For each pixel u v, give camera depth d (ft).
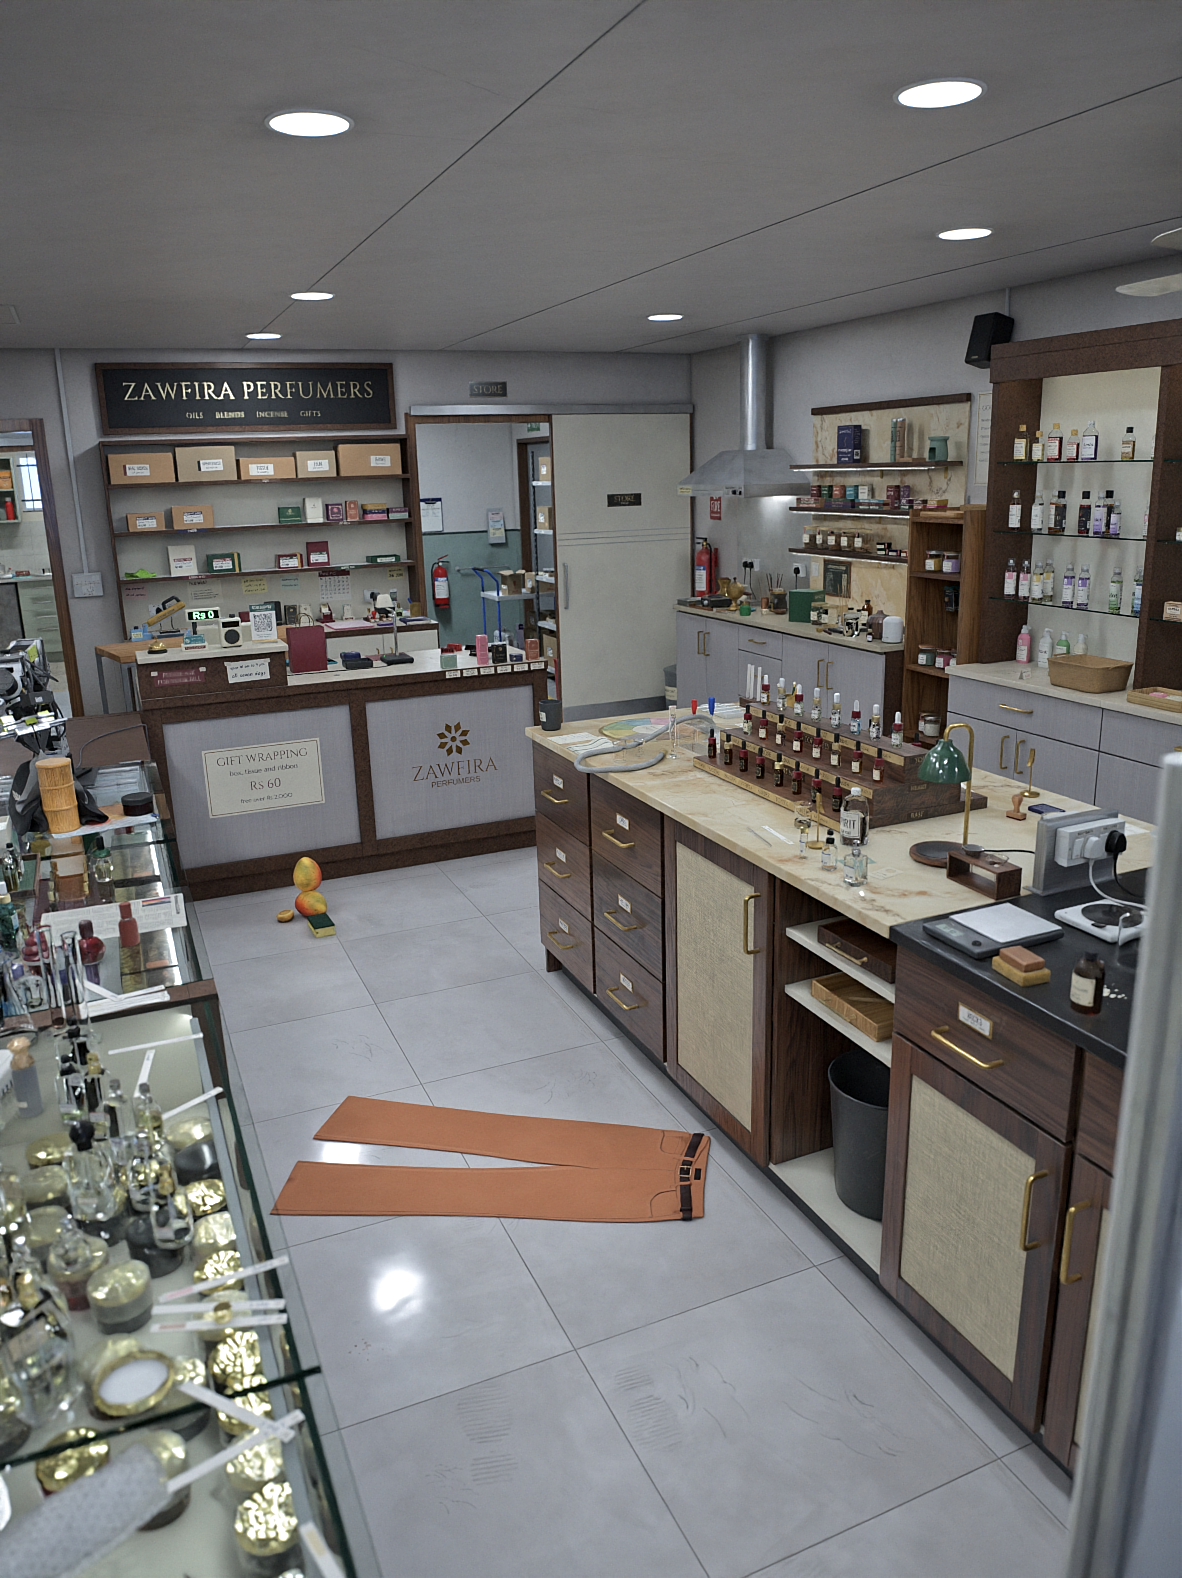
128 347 21.050
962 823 9.059
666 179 10.098
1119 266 15.041
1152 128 8.726
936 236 12.849
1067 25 6.604
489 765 17.605
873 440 20.217
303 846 16.705
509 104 7.885
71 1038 5.631
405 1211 9.234
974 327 16.979
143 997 6.761
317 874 15.465
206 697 15.530
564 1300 8.209
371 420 23.244
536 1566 6.158
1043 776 15.629
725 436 24.898
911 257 14.235
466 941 14.634
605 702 26.757
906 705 18.691
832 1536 6.281
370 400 23.143
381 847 17.137
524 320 19.324
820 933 8.249
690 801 9.873
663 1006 10.549
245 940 14.848
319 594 23.632
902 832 8.883
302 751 16.372
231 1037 12.258
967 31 6.692
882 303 18.329
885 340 19.615
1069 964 6.474
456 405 23.719
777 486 21.910
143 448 21.636
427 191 10.273
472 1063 11.593
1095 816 7.577
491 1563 6.182
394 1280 8.460
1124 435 15.307
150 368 21.335
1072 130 8.772
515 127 8.427
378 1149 10.140
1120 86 7.719
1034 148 9.282
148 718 15.347
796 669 20.742
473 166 9.478
